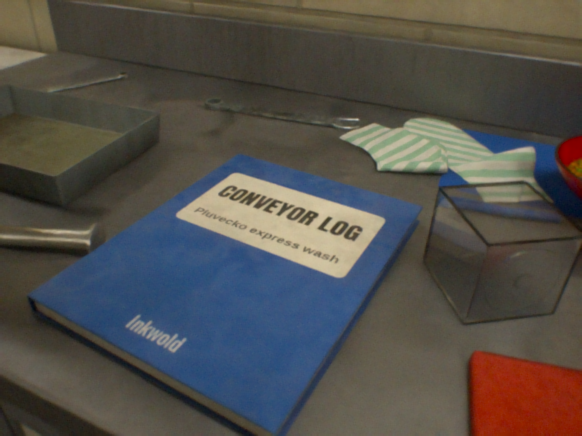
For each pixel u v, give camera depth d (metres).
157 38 0.866
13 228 0.434
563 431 0.284
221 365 0.313
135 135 0.574
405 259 0.435
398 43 0.692
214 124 0.681
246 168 0.535
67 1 0.913
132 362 0.332
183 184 0.541
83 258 0.401
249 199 0.481
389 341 0.355
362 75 0.738
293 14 0.779
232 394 0.295
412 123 0.688
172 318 0.346
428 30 0.703
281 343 0.329
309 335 0.335
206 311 0.353
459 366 0.337
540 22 0.638
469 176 0.558
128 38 0.894
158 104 0.742
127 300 0.361
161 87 0.807
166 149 0.613
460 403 0.312
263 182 0.510
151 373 0.324
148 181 0.546
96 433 0.304
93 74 0.861
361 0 0.723
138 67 0.897
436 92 0.702
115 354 0.339
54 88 0.784
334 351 0.345
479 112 0.690
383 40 0.699
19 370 0.329
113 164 0.553
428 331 0.364
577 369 0.324
